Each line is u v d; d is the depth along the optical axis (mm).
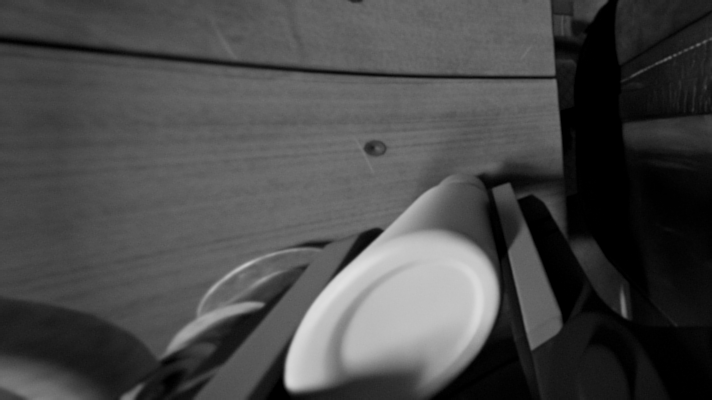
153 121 84
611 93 258
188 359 69
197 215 88
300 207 94
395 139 101
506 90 115
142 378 65
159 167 85
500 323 124
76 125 82
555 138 127
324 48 93
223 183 89
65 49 85
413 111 103
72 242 84
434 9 103
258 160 90
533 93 120
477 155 113
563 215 132
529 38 117
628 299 1177
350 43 95
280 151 91
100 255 85
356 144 97
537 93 121
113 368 62
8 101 80
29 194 81
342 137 96
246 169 89
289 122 91
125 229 85
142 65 83
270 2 89
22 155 81
